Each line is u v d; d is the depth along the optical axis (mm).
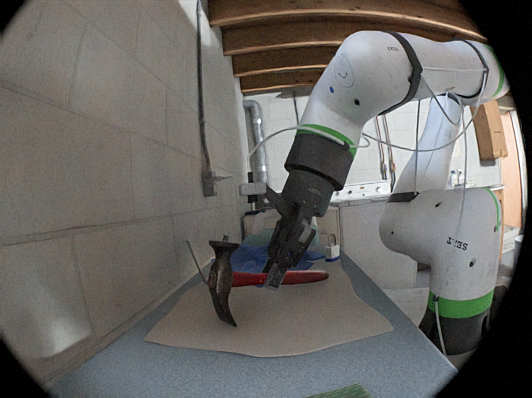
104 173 446
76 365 259
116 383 165
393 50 226
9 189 221
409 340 187
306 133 368
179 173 831
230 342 261
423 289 480
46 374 192
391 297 499
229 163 1660
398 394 116
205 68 1256
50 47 276
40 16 232
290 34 1716
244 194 363
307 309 333
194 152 999
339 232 1744
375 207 1760
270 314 334
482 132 2071
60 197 322
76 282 326
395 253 1714
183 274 763
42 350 207
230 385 179
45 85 282
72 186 353
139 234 551
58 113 319
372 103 279
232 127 1897
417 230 341
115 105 487
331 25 1664
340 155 348
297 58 2106
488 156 2013
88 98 396
